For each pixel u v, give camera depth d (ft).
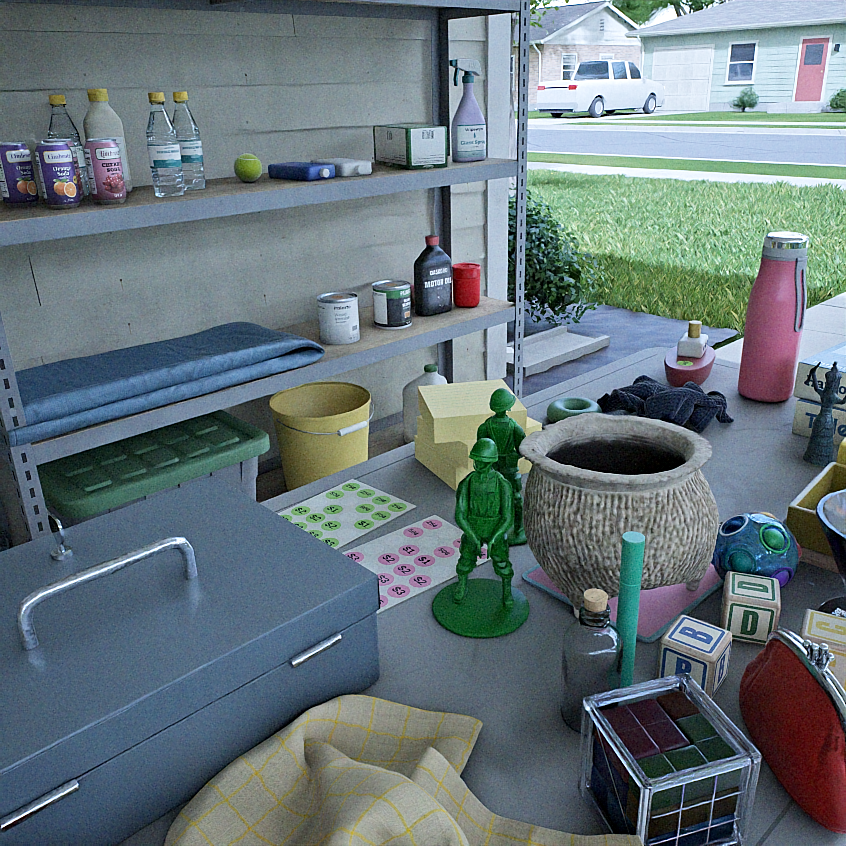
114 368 6.287
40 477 5.860
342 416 6.980
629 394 3.355
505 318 8.023
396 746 1.770
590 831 1.569
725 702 1.884
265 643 1.687
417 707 1.895
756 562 2.152
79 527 2.115
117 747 1.502
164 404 5.711
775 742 1.636
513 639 2.118
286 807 1.632
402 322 7.421
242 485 6.476
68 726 1.448
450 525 2.666
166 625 1.715
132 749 1.527
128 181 5.900
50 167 5.021
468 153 7.514
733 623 2.066
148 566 1.931
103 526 2.116
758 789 1.651
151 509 2.196
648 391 3.400
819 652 1.592
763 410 3.528
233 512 2.168
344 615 1.829
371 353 6.930
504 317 8.009
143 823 1.590
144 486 5.773
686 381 3.727
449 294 7.892
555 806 1.625
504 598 2.227
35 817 1.422
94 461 6.171
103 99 5.653
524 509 2.213
